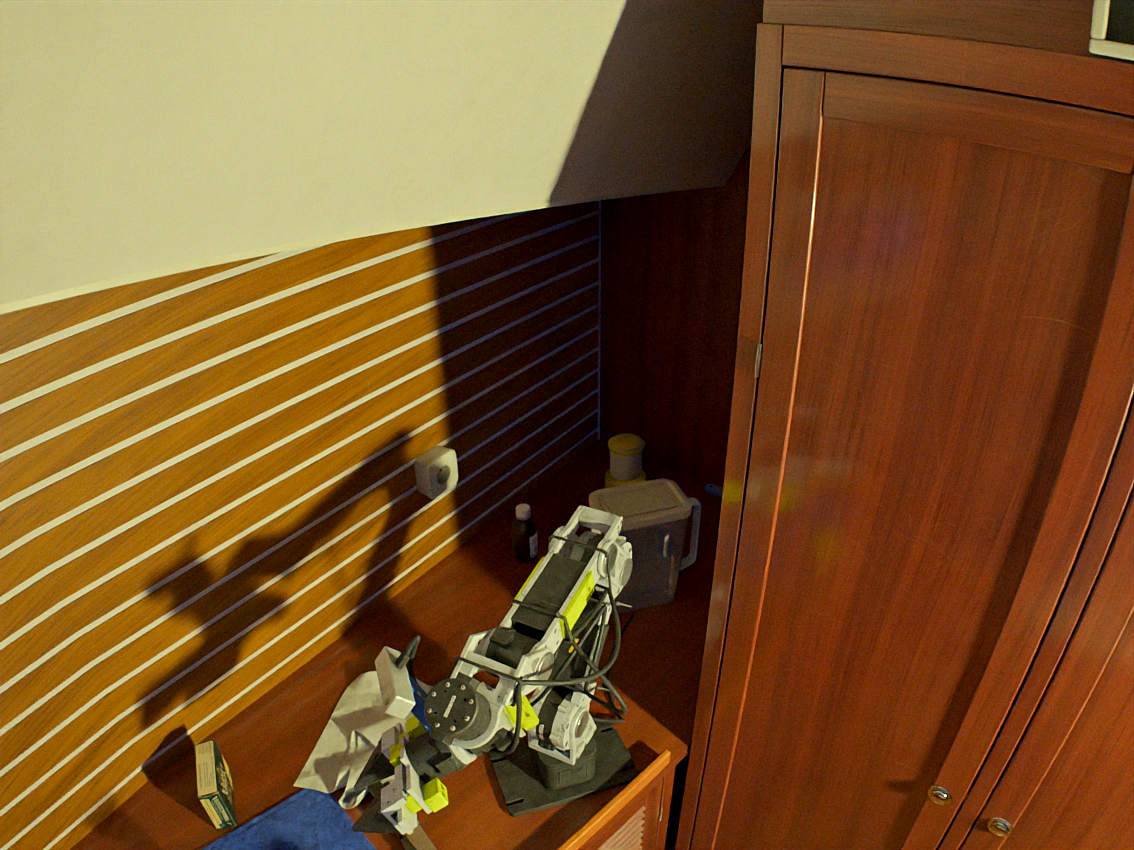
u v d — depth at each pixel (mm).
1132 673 633
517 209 995
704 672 1084
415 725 883
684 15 925
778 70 696
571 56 823
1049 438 636
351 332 1247
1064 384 611
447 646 1387
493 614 1466
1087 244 558
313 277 1150
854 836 985
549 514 1764
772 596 948
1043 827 754
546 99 854
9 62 374
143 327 928
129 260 570
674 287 1723
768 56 697
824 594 887
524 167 933
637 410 1942
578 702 1024
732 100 1241
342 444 1299
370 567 1431
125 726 1025
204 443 1060
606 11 803
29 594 857
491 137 833
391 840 1020
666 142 1179
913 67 605
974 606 746
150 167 522
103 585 956
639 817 1185
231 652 1183
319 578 1327
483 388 1588
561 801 1080
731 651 1029
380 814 761
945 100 597
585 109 932
